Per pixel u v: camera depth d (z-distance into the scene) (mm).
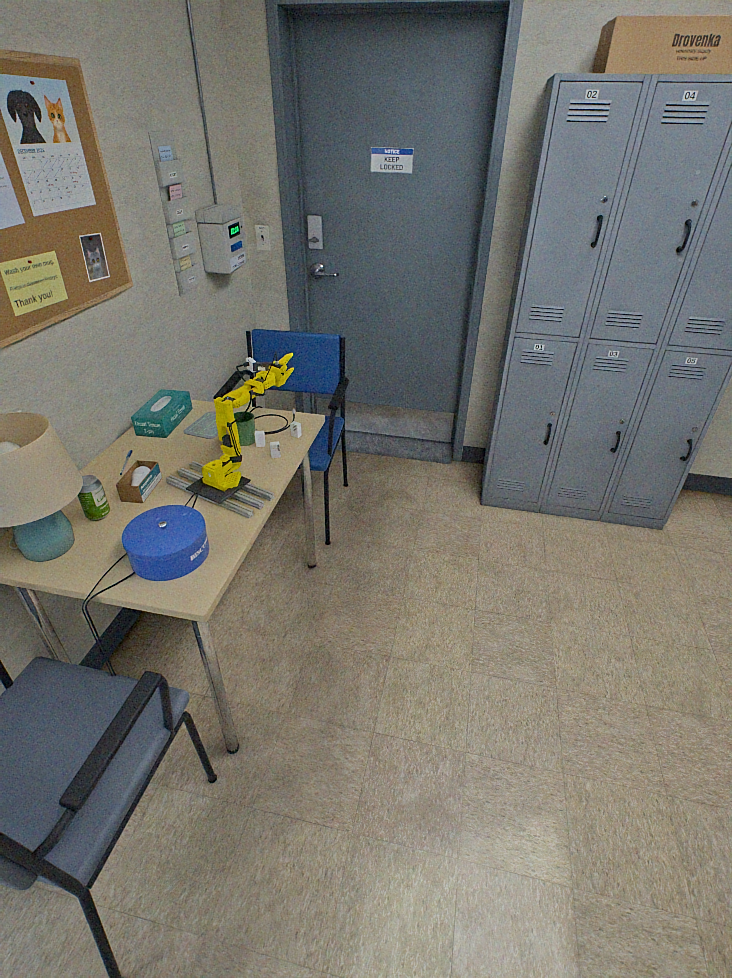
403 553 2461
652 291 2021
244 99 2313
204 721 1776
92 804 1138
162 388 2107
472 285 2663
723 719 1809
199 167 2155
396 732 1754
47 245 1445
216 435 1866
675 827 1533
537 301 2130
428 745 1720
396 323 2897
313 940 1314
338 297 2883
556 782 1631
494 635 2084
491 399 2866
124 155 1718
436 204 2526
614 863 1457
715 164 1766
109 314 1749
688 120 1716
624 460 2443
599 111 1751
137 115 1753
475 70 2212
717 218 1848
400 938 1319
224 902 1374
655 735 1759
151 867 1434
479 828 1524
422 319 2854
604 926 1344
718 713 1827
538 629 2112
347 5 2094
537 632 2099
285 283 2742
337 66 2303
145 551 1254
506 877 1427
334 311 2933
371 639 2060
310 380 2517
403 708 1825
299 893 1392
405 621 2135
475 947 1307
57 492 1229
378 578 2328
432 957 1290
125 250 1784
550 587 2299
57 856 1059
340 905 1372
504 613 2176
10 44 1280
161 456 1754
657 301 2037
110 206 1661
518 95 2106
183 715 1360
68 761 1212
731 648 2050
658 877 1432
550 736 1751
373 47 2240
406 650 2021
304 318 2933
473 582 2316
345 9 2158
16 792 1156
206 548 1355
